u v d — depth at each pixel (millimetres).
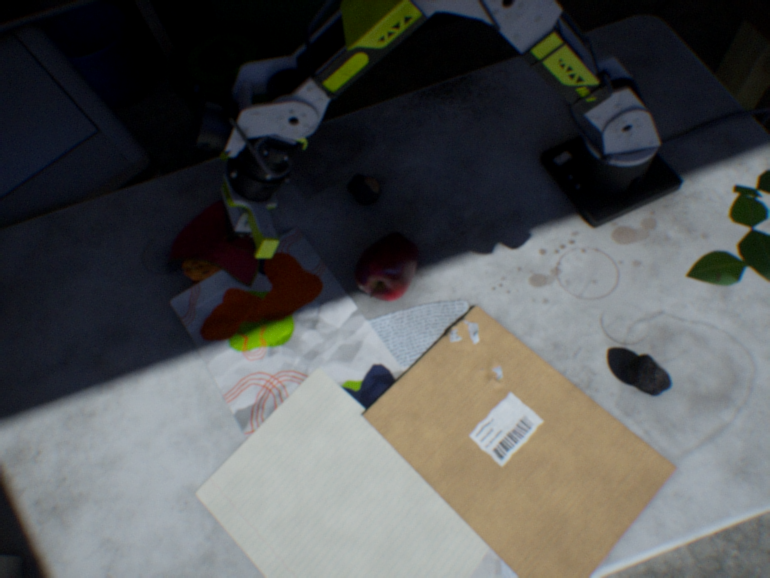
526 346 720
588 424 669
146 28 2304
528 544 617
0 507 702
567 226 800
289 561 638
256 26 1628
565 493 637
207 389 744
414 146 896
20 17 1586
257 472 687
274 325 775
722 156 826
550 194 827
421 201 846
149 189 912
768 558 1246
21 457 728
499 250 794
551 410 681
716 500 623
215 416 726
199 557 651
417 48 2090
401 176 871
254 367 750
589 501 631
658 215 793
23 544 679
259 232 701
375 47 549
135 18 2266
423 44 2096
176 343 780
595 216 784
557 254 781
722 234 769
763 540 1262
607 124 691
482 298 763
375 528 643
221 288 799
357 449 685
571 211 811
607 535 614
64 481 708
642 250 771
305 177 889
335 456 684
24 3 1613
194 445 711
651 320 724
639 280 751
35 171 1018
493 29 2093
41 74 1001
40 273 858
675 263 757
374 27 530
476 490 647
